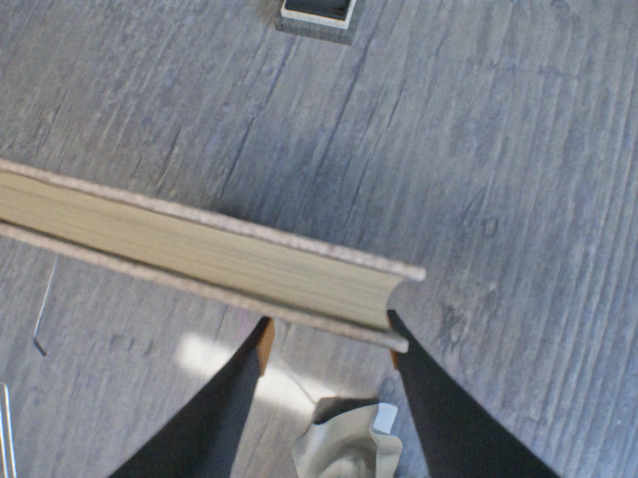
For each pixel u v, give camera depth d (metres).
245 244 0.097
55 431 0.330
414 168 0.337
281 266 0.096
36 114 0.367
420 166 0.337
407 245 0.330
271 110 0.351
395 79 0.347
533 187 0.329
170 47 0.365
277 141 0.347
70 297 0.343
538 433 0.306
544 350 0.313
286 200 0.341
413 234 0.331
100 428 0.328
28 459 0.329
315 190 0.340
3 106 0.371
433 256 0.327
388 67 0.349
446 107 0.341
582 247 0.320
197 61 0.362
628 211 0.321
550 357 0.312
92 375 0.334
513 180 0.330
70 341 0.339
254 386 0.108
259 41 0.360
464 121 0.339
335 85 0.350
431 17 0.352
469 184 0.332
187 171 0.350
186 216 0.096
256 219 0.340
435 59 0.347
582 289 0.316
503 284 0.321
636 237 0.318
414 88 0.345
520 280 0.321
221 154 0.349
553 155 0.331
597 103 0.334
